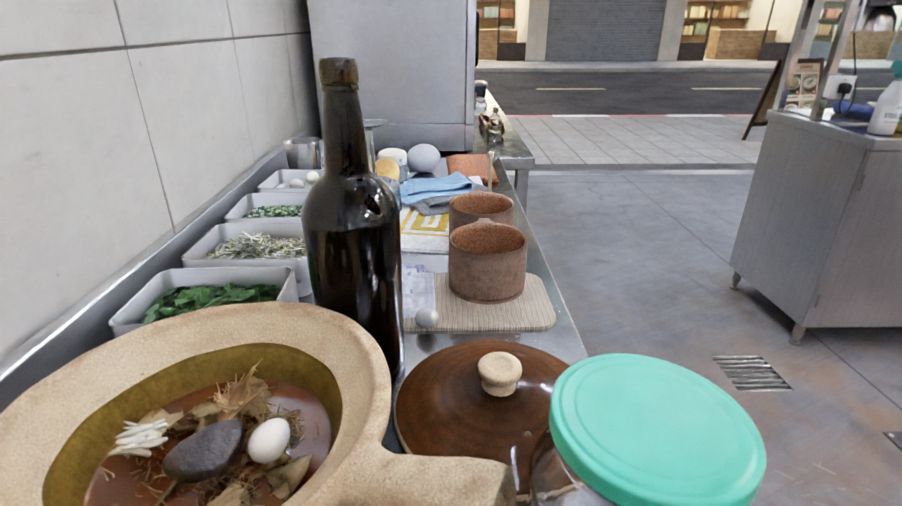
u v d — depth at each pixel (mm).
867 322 1821
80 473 288
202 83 704
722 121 6199
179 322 367
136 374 340
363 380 319
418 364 458
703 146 4954
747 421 201
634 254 2658
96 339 447
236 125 820
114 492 285
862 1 1606
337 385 334
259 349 373
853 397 1648
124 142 528
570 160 4456
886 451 1442
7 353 384
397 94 1207
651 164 4329
